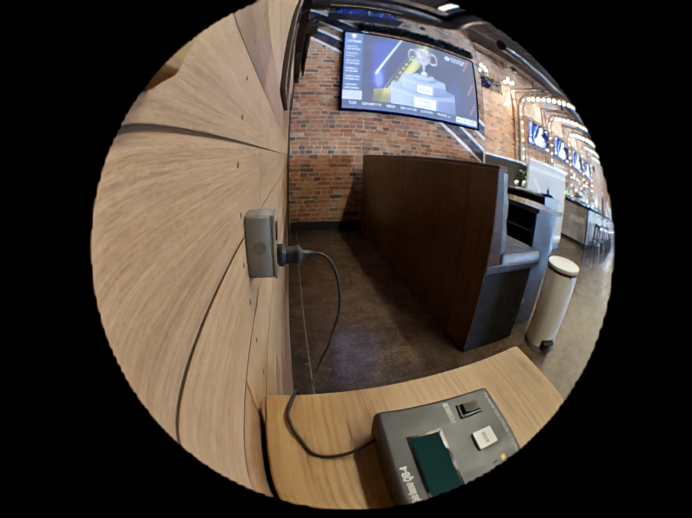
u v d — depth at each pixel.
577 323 1.736
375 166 3.642
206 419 0.126
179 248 0.144
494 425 0.213
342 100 3.991
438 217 2.087
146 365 0.075
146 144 0.084
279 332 0.958
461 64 4.064
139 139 0.074
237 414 0.208
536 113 6.210
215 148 0.217
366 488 0.182
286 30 0.745
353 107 4.068
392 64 3.898
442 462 0.177
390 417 0.258
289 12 0.618
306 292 2.578
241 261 0.362
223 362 0.212
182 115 0.123
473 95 4.344
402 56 3.862
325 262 3.315
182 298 0.143
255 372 0.364
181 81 0.101
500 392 0.323
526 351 1.602
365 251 3.733
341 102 3.993
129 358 0.059
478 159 4.884
